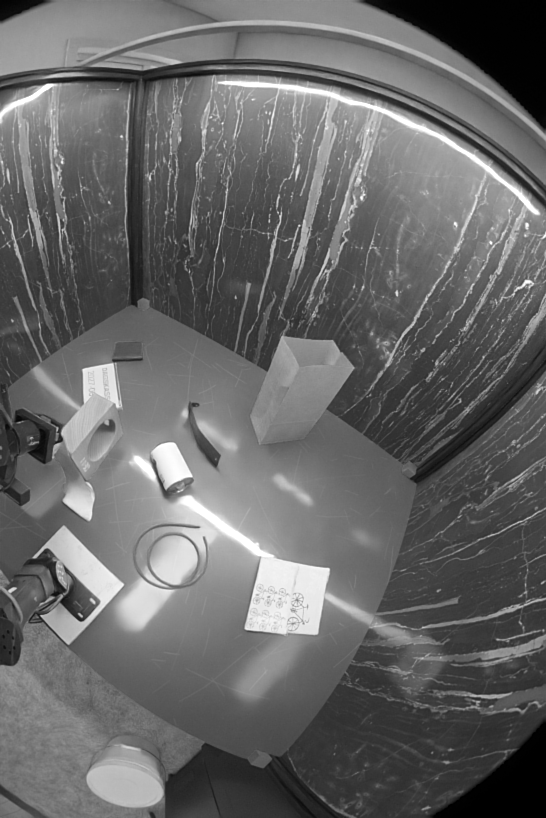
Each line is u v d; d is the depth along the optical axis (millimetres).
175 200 719
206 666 482
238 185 583
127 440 787
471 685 139
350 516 723
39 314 795
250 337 947
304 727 379
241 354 1027
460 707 120
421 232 395
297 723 388
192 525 668
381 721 236
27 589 332
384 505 750
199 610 560
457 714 113
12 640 213
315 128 355
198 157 565
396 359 651
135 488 712
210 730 380
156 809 391
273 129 407
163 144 571
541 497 226
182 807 295
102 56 185
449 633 280
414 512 714
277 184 526
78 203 634
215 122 453
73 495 664
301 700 430
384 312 594
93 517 654
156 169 656
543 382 299
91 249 802
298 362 700
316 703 421
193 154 564
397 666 338
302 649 513
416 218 381
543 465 248
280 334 861
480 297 381
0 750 429
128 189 727
